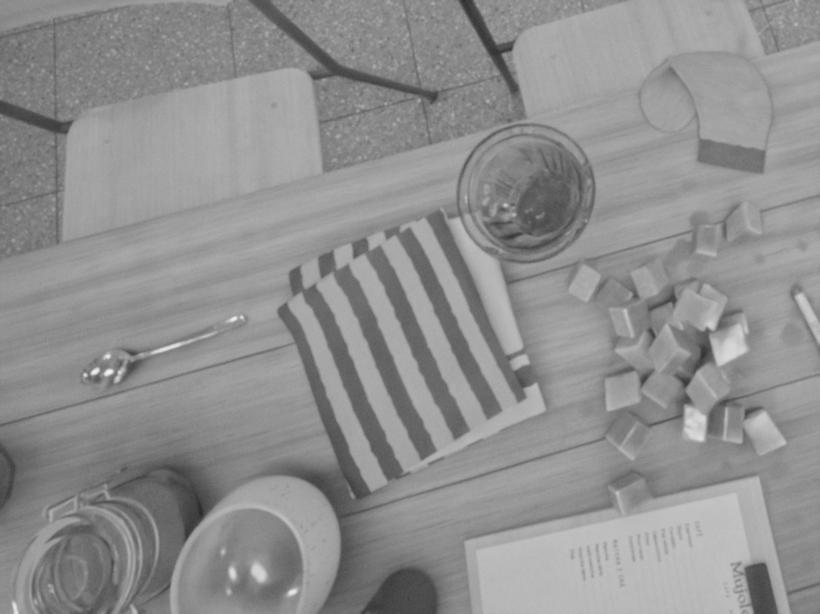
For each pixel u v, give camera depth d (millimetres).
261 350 524
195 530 431
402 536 484
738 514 480
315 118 880
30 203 1306
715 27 906
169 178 859
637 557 473
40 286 542
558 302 531
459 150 569
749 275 534
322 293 519
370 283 524
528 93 883
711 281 533
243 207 558
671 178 558
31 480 500
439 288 522
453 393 502
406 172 565
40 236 1286
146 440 507
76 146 874
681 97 575
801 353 516
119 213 846
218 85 895
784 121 571
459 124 1336
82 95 1371
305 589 420
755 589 461
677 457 496
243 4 1425
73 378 521
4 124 1355
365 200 558
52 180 1319
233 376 519
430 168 565
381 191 560
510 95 1352
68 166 866
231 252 548
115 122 883
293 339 526
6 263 548
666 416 504
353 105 1353
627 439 475
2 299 540
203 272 543
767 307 526
